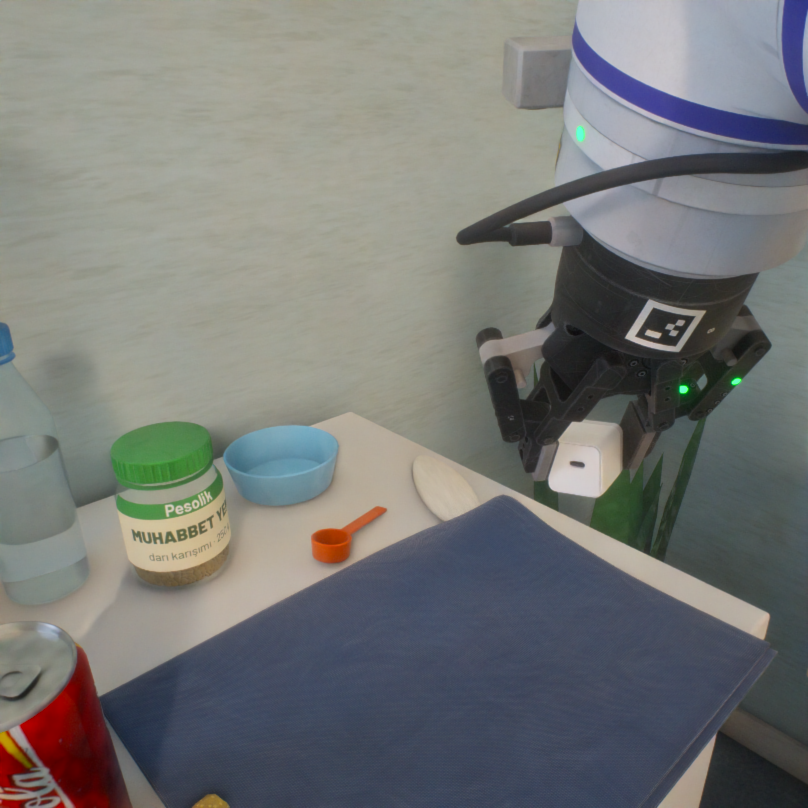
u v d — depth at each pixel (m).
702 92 0.180
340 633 0.439
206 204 0.619
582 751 0.349
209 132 0.601
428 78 0.738
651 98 0.189
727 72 0.173
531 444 0.360
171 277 0.617
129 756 0.361
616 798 0.324
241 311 0.672
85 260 0.564
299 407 0.750
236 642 0.432
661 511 1.296
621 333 0.267
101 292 0.580
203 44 0.576
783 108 0.172
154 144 0.574
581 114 0.217
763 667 0.403
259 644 0.430
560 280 0.286
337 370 0.770
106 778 0.279
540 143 0.881
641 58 0.185
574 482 0.374
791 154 0.186
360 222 0.734
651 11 0.176
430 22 0.719
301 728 0.371
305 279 0.710
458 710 0.380
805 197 0.203
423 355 0.851
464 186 0.817
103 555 0.531
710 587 0.477
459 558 0.499
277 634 0.438
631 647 0.418
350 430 0.726
